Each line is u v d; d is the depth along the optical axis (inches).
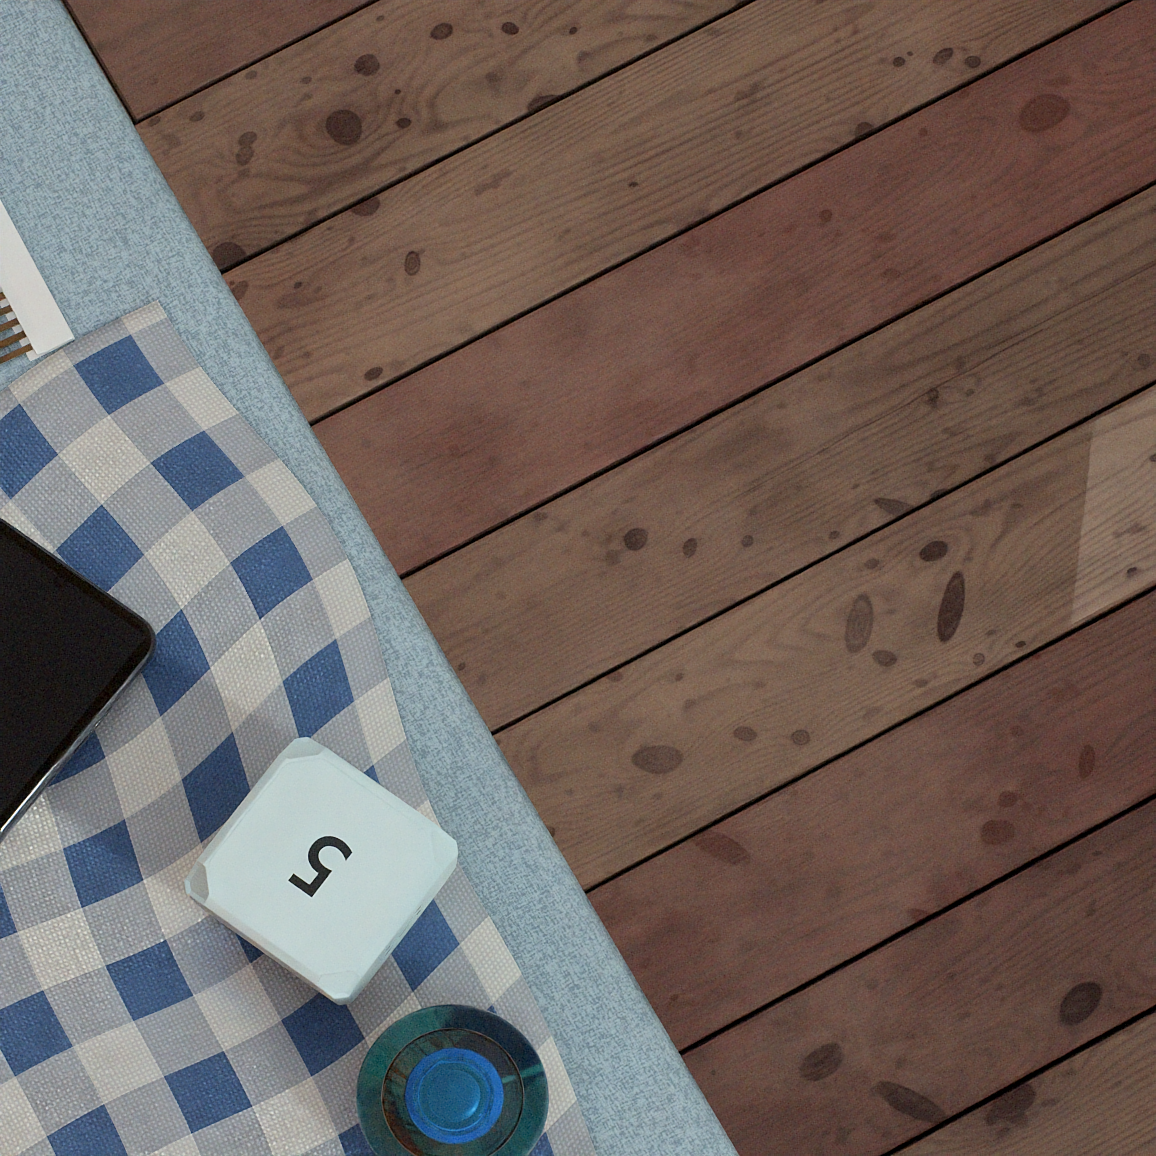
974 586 70.94
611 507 71.21
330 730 35.36
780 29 72.94
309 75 72.73
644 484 71.30
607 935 35.39
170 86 72.70
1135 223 72.25
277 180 72.34
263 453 35.83
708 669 70.64
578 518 71.17
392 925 32.67
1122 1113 69.20
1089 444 71.44
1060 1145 69.09
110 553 35.69
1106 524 71.16
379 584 35.72
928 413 71.57
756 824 70.14
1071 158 72.50
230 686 35.45
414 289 71.97
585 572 70.99
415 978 34.95
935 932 69.78
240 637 35.52
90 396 35.94
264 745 35.35
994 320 71.90
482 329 71.85
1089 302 71.97
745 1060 69.33
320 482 35.90
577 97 72.67
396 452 71.39
